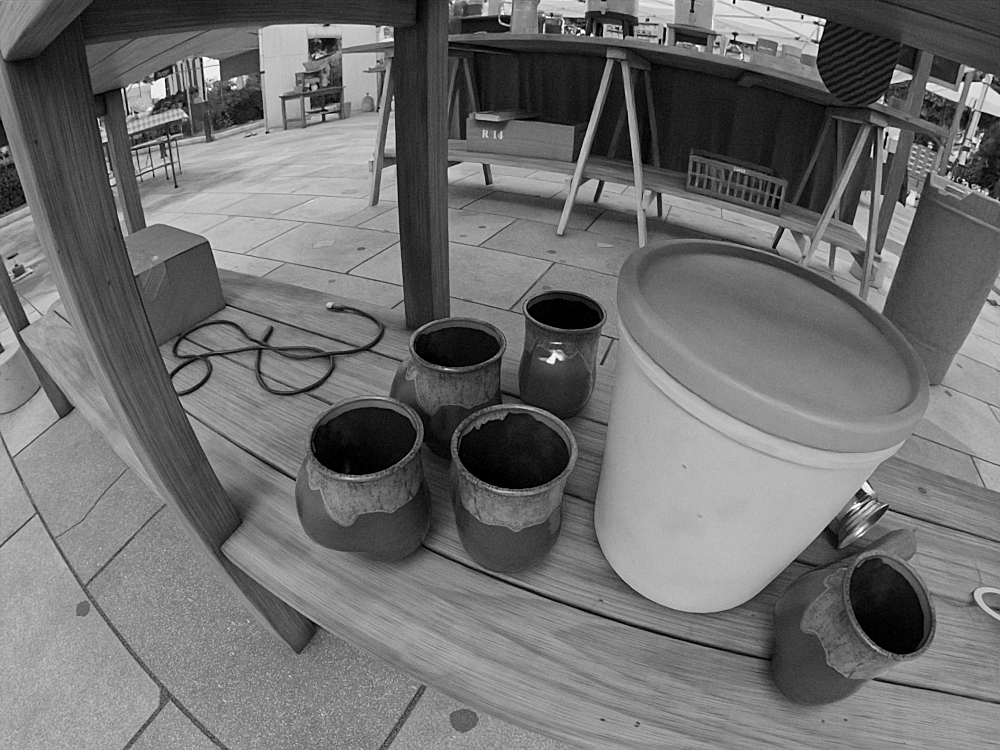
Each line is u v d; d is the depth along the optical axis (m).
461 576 0.375
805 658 0.235
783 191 1.400
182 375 0.586
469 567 0.391
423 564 0.383
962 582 0.303
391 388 0.449
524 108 2.211
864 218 3.212
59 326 0.718
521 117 1.900
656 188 1.588
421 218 0.575
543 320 0.529
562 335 0.455
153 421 0.283
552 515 0.335
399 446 0.384
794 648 0.247
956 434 0.888
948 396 1.037
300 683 0.500
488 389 0.427
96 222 0.199
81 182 0.180
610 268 1.579
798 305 0.293
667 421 0.257
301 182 2.713
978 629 0.256
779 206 1.439
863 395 0.208
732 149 1.856
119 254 0.223
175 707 0.425
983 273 0.806
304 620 0.534
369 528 0.334
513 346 0.656
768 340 0.249
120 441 0.469
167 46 0.467
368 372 0.601
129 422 0.262
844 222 1.771
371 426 0.376
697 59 1.169
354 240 1.761
